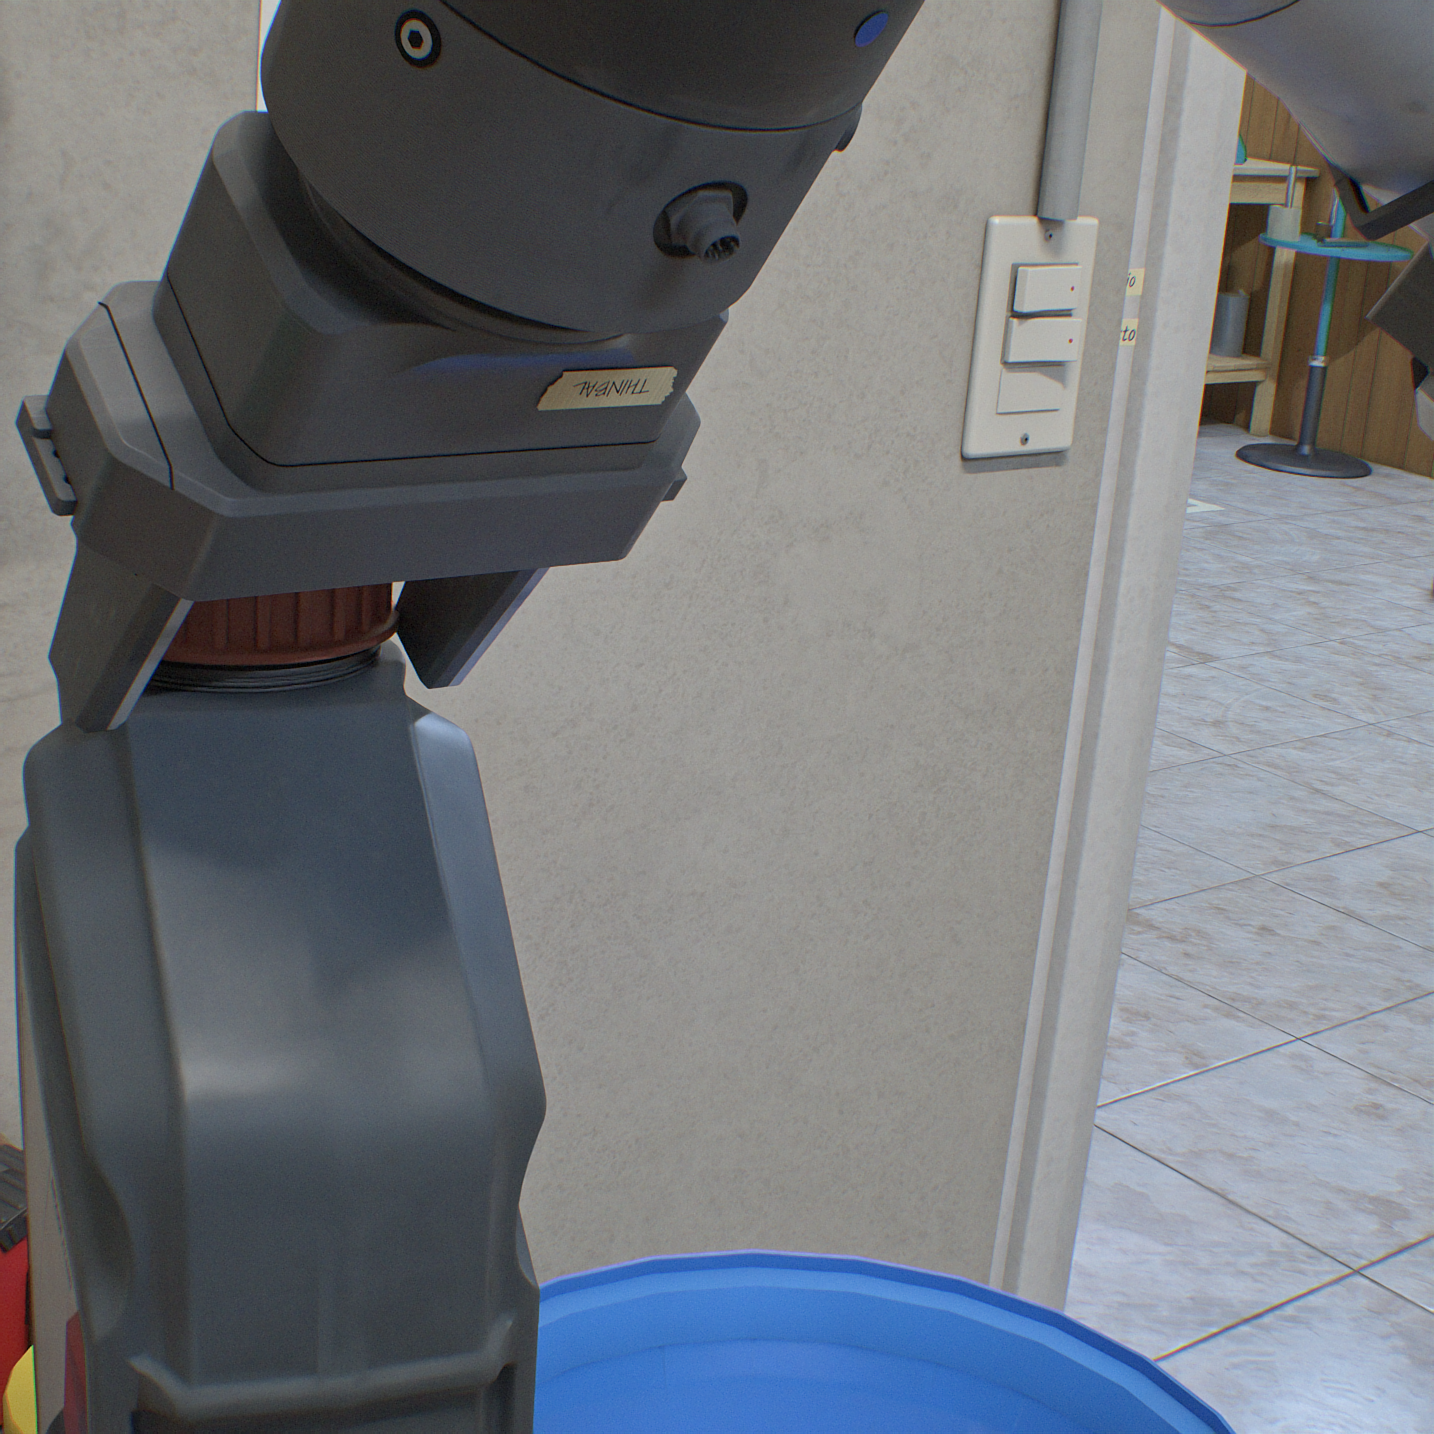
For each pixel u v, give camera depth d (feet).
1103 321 4.035
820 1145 4.216
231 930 1.408
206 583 1.301
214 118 2.942
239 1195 1.345
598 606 3.550
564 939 3.703
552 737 3.570
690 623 3.670
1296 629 17.112
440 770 1.554
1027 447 3.978
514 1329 1.475
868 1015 4.190
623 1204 3.957
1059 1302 4.757
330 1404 1.398
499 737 3.509
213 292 1.256
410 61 1.089
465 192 1.117
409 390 1.255
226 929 1.408
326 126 1.140
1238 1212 8.828
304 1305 1.381
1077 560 4.172
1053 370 3.956
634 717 3.657
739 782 3.832
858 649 3.907
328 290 1.199
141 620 1.380
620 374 1.328
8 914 3.095
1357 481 22.649
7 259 2.832
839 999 4.132
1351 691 15.684
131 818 1.448
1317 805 13.402
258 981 1.390
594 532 1.439
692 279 1.181
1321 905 11.920
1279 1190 9.015
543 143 1.091
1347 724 14.957
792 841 3.946
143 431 1.264
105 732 1.494
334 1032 1.378
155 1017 1.375
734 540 3.674
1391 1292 8.333
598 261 1.144
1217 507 20.925
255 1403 1.385
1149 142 3.981
